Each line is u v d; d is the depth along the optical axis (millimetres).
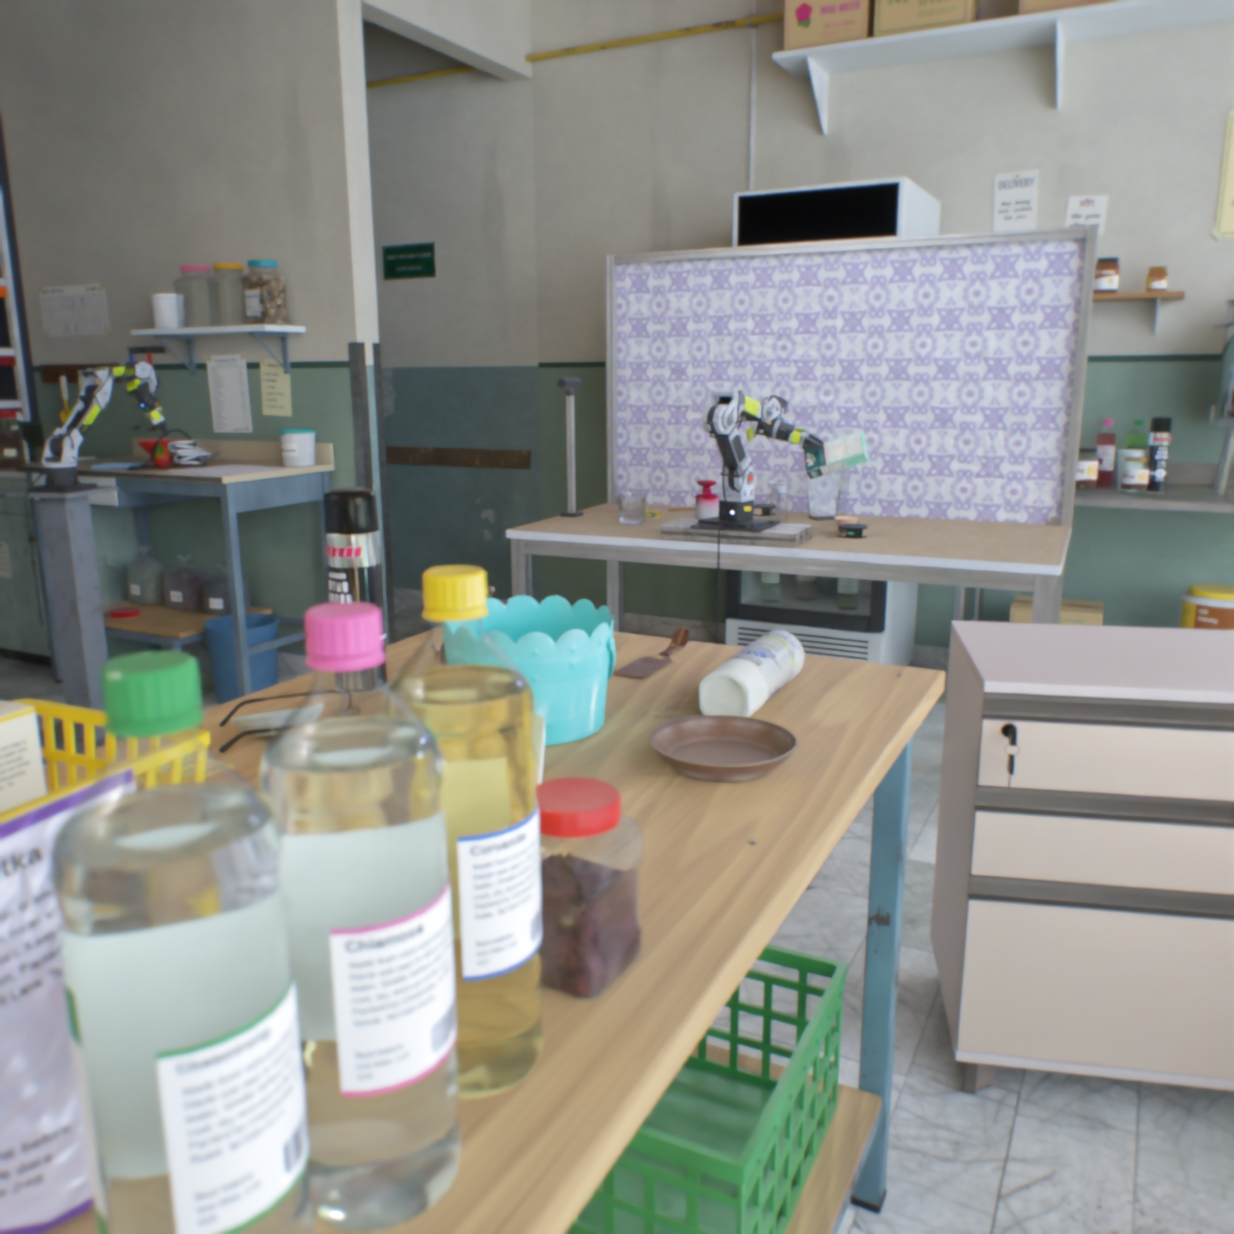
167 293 4139
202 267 3879
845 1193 1295
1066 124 3678
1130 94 3572
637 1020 633
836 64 3874
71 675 3380
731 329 3549
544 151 4620
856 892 2430
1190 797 1550
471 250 4893
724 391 2844
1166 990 1622
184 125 3924
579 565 4969
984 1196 1532
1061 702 1554
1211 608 3425
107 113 4093
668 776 1016
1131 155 3607
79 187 4247
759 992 2040
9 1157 458
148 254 4144
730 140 4233
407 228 5032
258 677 3807
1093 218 3695
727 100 4206
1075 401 3122
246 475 3539
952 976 1782
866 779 1011
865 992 1439
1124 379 3755
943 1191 1541
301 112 3664
